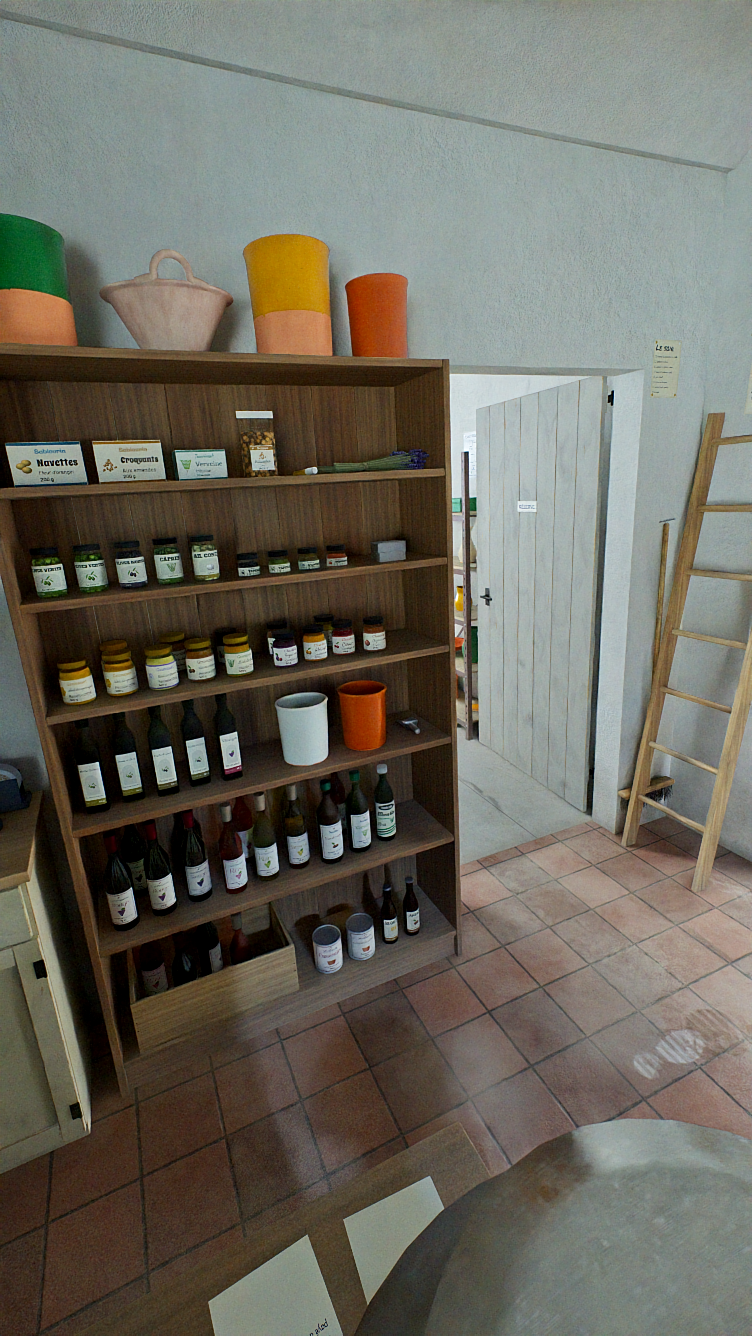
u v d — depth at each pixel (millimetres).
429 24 1609
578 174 2068
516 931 2372
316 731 1833
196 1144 1674
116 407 1651
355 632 2111
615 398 2525
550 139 1998
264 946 2196
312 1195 1537
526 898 2555
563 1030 1942
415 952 2195
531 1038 1920
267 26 1524
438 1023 1992
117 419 1658
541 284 2107
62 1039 1556
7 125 1442
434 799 2213
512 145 1951
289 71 1618
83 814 1653
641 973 2143
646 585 2662
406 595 2137
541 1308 150
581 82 1851
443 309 1982
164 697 1585
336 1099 1768
